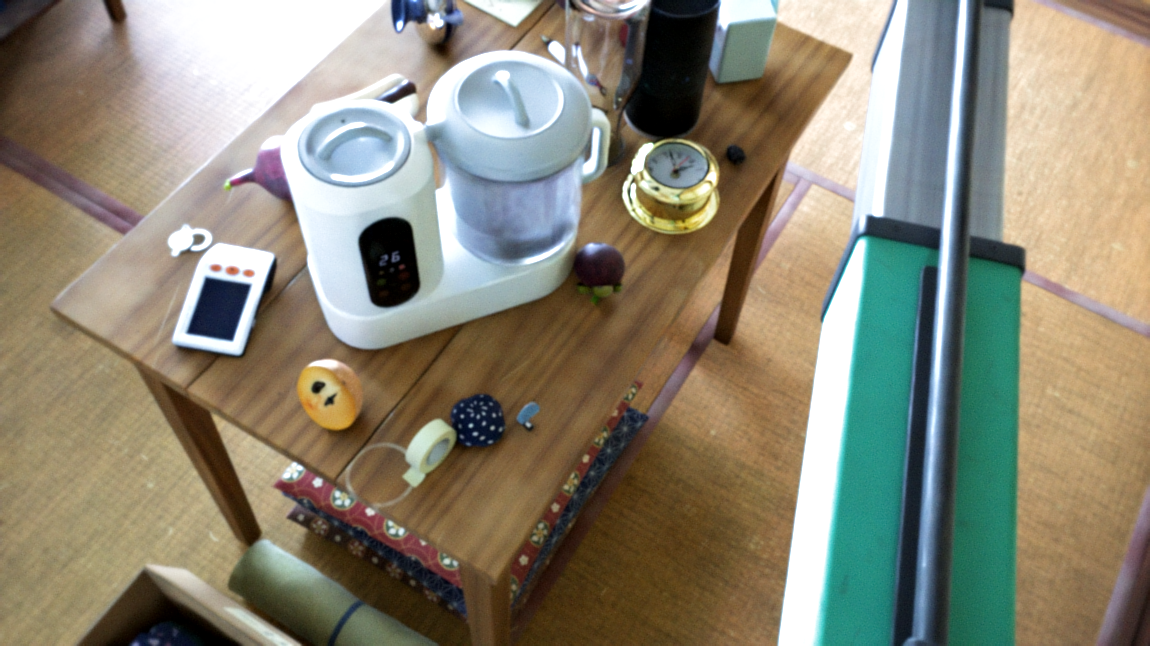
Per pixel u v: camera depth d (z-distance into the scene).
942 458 0.493
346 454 1.107
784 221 2.220
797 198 2.256
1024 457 1.948
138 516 1.797
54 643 1.676
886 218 0.606
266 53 2.407
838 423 0.537
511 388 1.160
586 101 1.070
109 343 1.165
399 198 0.996
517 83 1.063
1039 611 1.790
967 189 0.585
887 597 0.486
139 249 1.234
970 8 0.667
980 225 0.620
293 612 1.644
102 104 2.296
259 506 1.818
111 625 1.504
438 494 1.087
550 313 1.216
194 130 2.270
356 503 1.652
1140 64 2.538
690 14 1.318
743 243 1.781
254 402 1.134
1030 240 2.228
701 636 1.734
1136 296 2.162
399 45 1.440
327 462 1.101
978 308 0.578
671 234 1.288
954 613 0.484
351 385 1.089
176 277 1.216
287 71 2.380
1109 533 1.874
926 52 0.698
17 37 2.391
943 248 0.567
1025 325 2.108
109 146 2.233
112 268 1.218
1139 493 1.920
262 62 2.391
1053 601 1.801
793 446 1.934
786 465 1.912
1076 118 2.429
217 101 2.319
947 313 0.539
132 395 1.921
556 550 1.803
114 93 2.315
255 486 1.838
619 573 1.784
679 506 1.857
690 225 1.292
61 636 1.683
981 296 0.582
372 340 1.157
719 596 1.772
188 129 2.271
